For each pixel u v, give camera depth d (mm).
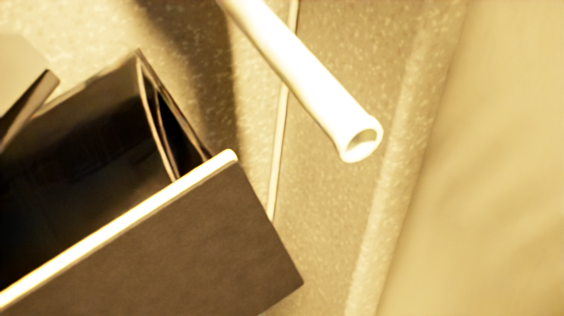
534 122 197
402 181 242
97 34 220
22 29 207
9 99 60
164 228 194
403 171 238
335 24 234
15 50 67
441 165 238
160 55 237
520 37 193
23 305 185
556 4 179
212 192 194
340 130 174
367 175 244
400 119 220
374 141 181
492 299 236
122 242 189
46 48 215
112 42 225
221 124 273
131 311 210
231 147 284
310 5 243
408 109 217
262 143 292
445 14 197
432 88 216
